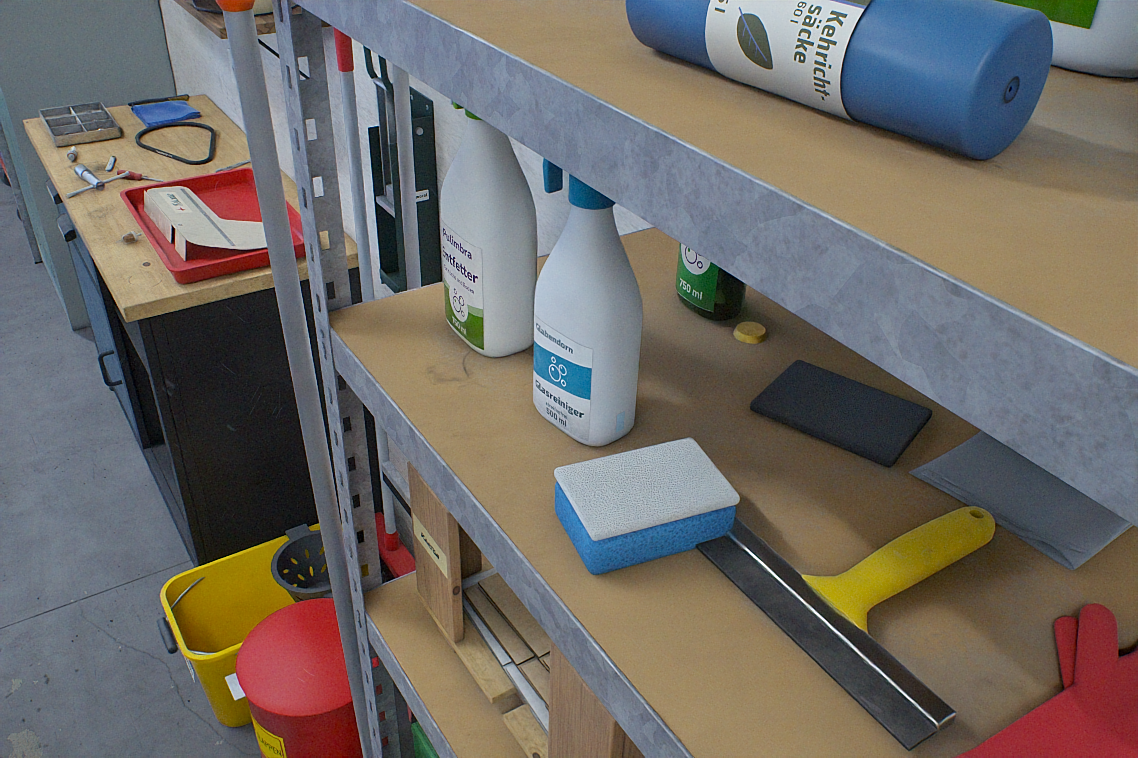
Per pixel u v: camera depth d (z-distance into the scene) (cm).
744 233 36.4
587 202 65.5
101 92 314.5
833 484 71.5
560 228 138.3
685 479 65.1
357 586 105.8
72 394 314.4
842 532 67.3
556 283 69.3
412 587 110.7
